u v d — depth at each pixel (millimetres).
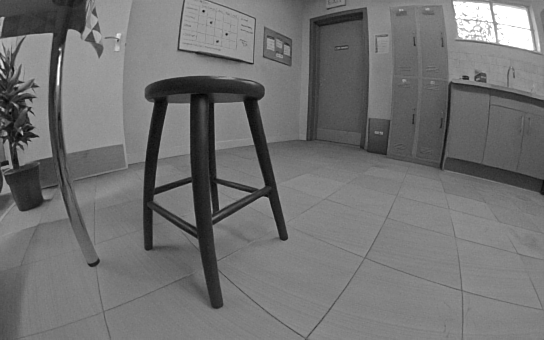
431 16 1261
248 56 2152
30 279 202
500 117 1007
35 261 263
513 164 970
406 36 1519
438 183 1147
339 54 2659
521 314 148
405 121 1771
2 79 264
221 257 496
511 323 148
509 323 151
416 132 1713
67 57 695
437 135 1565
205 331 274
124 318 249
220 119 2097
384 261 472
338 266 470
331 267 468
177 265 440
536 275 211
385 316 299
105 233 504
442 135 1529
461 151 1341
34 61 500
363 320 300
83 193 773
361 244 560
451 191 984
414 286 363
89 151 994
